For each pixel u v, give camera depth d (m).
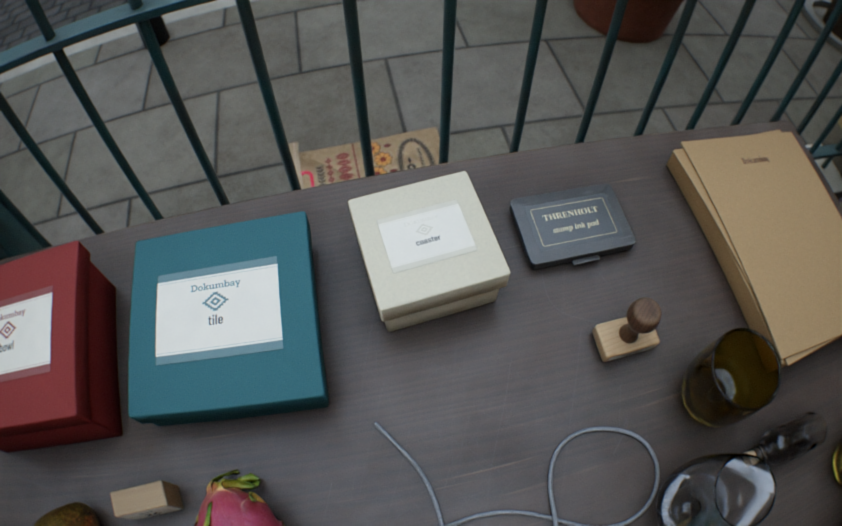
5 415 0.369
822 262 0.520
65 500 0.420
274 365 0.447
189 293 0.477
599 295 0.540
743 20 0.613
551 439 0.470
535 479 0.452
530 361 0.507
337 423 0.476
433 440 0.470
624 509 0.436
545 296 0.540
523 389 0.494
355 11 0.519
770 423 0.468
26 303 0.423
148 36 0.469
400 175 0.611
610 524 0.429
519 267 0.555
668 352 0.510
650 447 0.460
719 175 0.576
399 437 0.471
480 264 0.484
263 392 0.435
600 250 0.547
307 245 0.504
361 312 0.530
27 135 0.519
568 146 0.635
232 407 0.428
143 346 0.450
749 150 0.598
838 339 0.511
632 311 0.455
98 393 0.434
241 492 0.402
